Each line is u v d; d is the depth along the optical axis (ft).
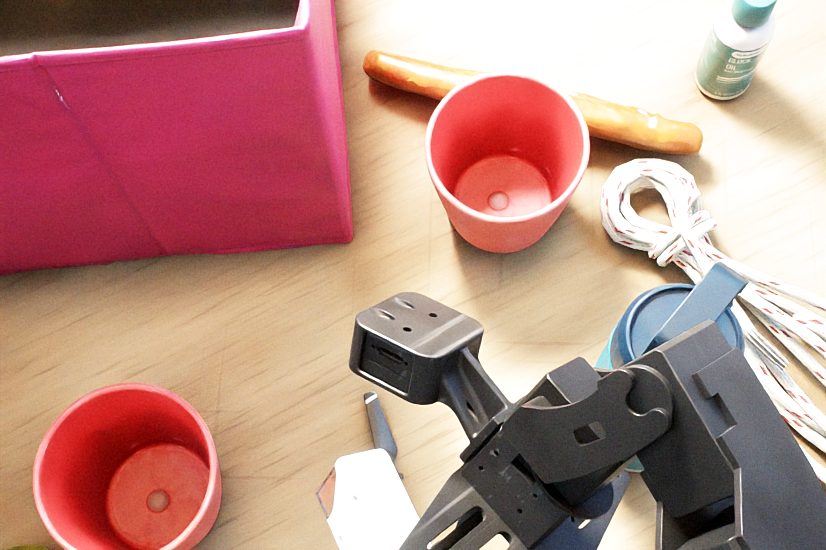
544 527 1.639
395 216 2.802
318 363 2.685
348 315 2.722
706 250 2.659
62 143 2.201
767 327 2.636
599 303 2.712
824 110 2.858
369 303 2.730
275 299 2.741
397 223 2.796
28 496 2.606
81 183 2.352
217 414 2.653
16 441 2.648
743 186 2.799
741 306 2.699
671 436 1.444
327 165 2.398
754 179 2.804
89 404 2.361
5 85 1.983
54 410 2.669
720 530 1.420
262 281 2.757
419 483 2.586
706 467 1.424
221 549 2.552
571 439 1.517
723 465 1.409
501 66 2.929
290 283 2.753
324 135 2.280
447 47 2.952
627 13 2.967
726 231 2.762
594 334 2.688
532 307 2.714
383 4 3.000
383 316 1.733
